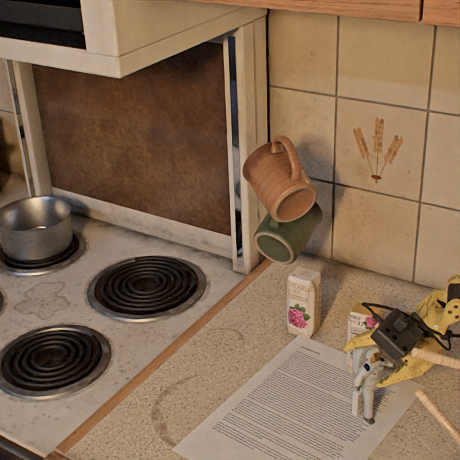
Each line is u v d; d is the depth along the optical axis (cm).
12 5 102.3
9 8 103.0
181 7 100.3
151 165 141.3
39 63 99.8
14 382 111.9
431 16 75.7
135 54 94.5
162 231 147.4
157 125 136.2
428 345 90.8
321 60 119.9
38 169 155.8
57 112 149.2
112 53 92.0
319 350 113.4
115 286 132.1
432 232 122.0
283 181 105.9
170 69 129.2
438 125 113.8
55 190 160.0
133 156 142.9
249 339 116.5
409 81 113.4
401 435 97.4
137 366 114.2
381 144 120.3
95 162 149.3
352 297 125.4
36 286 135.1
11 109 166.2
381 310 104.1
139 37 94.5
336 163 126.4
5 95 165.3
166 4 97.5
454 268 122.6
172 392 106.4
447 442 96.0
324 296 126.0
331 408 102.3
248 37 116.3
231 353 113.6
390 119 117.7
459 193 116.6
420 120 115.0
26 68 147.0
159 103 133.8
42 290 133.9
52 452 97.1
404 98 114.9
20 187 168.8
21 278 137.7
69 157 152.9
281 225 115.5
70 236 143.9
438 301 90.6
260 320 120.8
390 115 117.4
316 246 136.1
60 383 110.1
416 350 63.9
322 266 134.4
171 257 141.3
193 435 98.8
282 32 121.6
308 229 117.6
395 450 95.1
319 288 113.5
